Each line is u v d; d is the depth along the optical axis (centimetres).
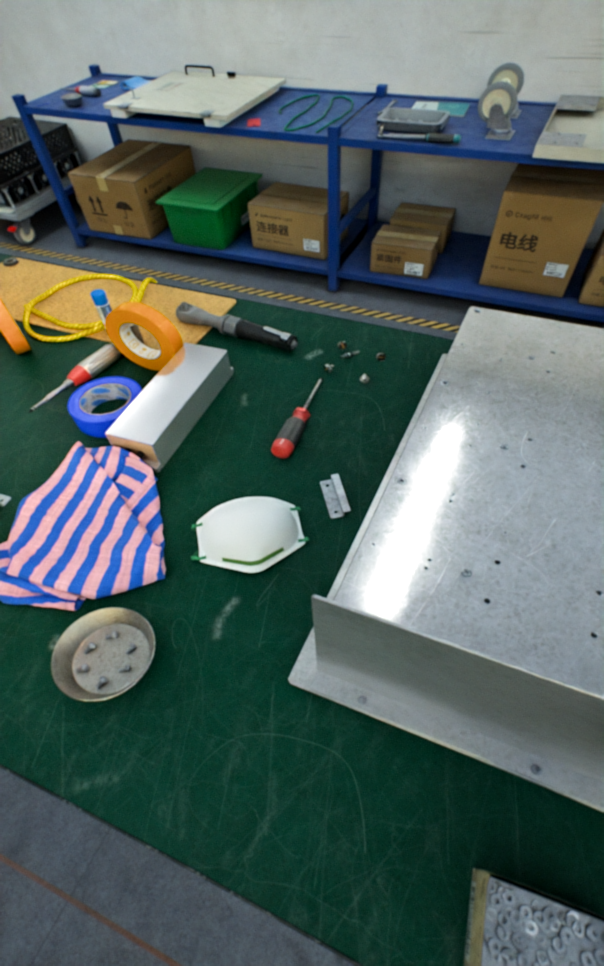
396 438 79.8
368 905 44.7
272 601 63.2
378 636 40.4
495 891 42.2
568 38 194.8
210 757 52.4
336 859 46.7
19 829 114.6
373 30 214.1
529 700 38.9
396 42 214.3
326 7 214.3
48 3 254.9
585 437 62.1
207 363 84.4
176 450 80.1
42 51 274.1
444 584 50.5
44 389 91.0
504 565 51.5
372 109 212.4
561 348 73.2
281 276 260.8
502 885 42.5
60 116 230.8
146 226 262.0
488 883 42.5
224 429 82.6
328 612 40.3
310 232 237.6
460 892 45.0
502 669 36.1
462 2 198.0
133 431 75.0
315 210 231.4
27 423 85.5
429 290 229.0
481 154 180.1
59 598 64.0
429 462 60.6
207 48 242.6
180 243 263.1
